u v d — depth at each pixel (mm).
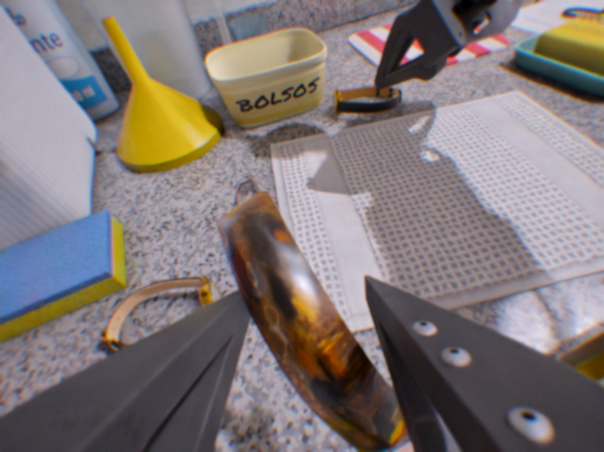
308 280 89
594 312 172
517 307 179
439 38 184
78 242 231
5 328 203
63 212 250
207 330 76
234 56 370
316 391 84
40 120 260
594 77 290
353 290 198
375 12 531
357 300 193
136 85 300
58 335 208
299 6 479
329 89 382
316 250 222
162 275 229
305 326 83
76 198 263
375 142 296
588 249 194
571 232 204
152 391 55
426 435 66
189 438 71
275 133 334
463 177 250
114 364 61
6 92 234
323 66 327
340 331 86
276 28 488
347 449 147
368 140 299
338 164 282
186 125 315
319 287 89
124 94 457
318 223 238
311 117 345
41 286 208
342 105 324
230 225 104
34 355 200
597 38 300
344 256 215
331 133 315
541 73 335
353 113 327
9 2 306
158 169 314
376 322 94
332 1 493
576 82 307
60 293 204
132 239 258
